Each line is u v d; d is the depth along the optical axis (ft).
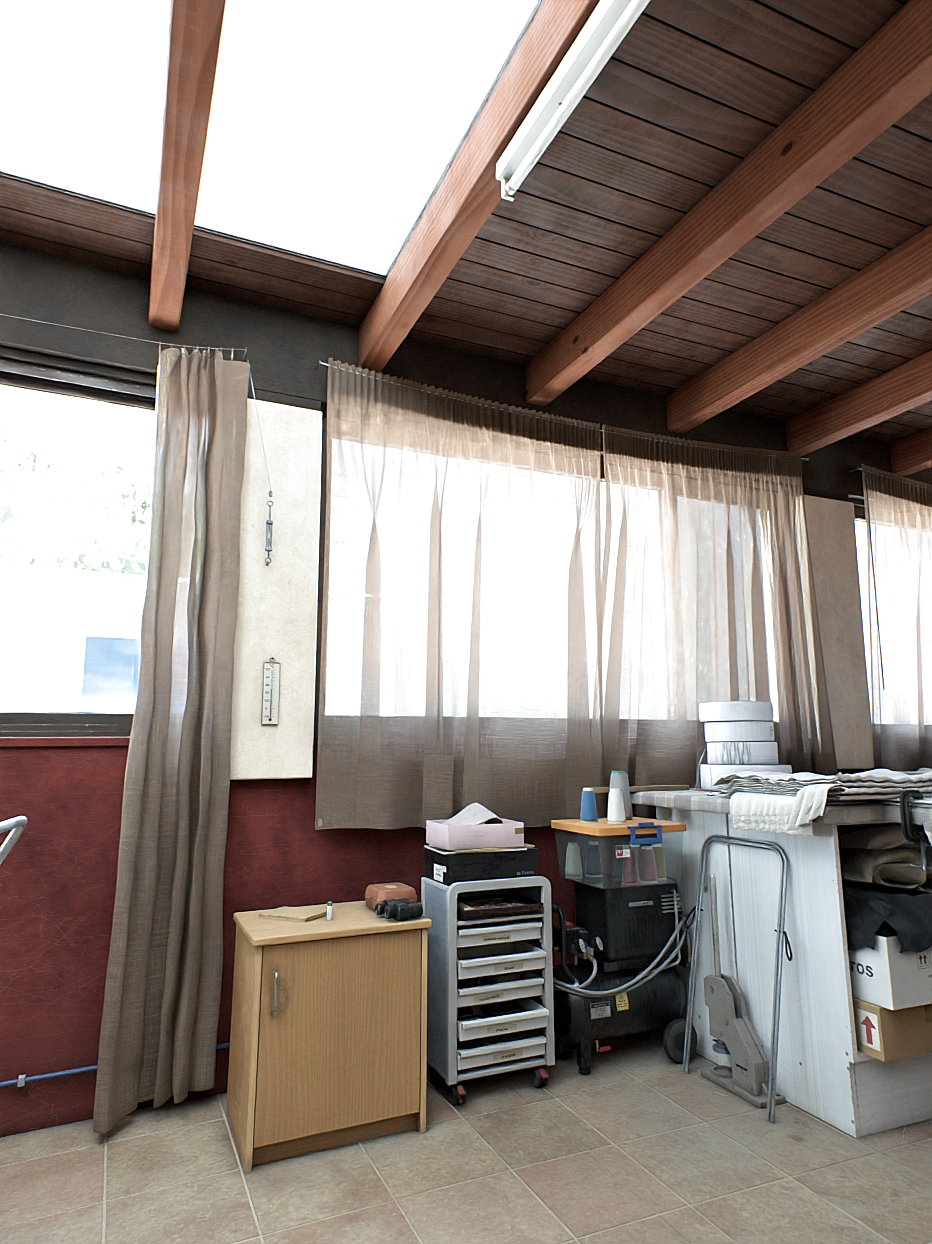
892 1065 7.482
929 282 8.145
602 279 8.924
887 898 8.031
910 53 5.700
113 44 6.160
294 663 8.856
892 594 12.969
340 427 9.476
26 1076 7.462
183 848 7.827
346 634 9.098
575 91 5.410
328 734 8.856
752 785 8.245
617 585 10.739
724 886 8.799
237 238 8.330
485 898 8.768
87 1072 7.658
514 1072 8.523
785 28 5.936
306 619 8.986
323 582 9.429
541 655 10.081
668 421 11.745
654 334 10.105
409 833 9.294
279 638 8.828
